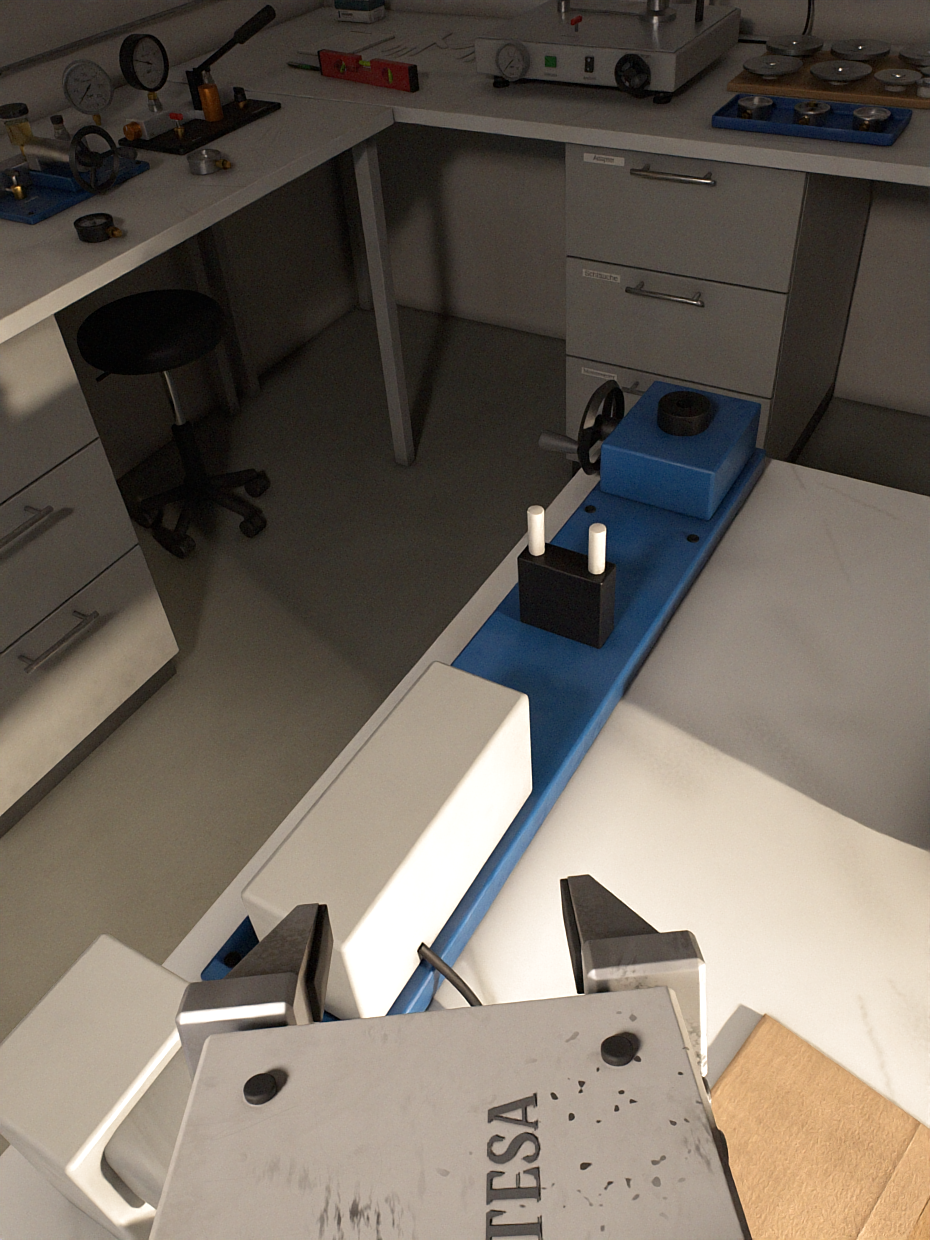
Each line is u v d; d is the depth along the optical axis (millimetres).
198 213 1777
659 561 955
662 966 207
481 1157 167
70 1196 561
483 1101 178
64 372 1669
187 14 2525
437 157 3045
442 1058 188
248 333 3071
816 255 2122
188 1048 209
